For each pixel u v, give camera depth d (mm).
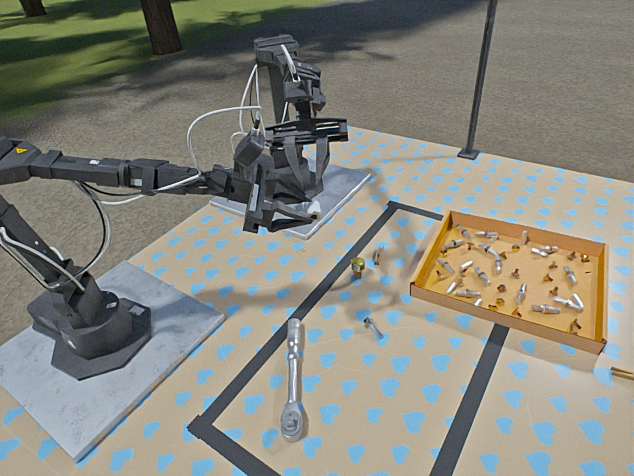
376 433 708
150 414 766
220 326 922
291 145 733
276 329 903
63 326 822
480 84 1277
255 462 684
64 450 707
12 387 815
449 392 756
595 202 1173
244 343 880
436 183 1314
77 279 806
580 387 743
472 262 1003
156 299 979
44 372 837
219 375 822
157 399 790
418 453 676
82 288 774
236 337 894
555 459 652
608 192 1206
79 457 704
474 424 706
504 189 1259
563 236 1013
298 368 822
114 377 815
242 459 690
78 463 704
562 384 750
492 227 1091
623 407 709
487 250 1027
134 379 809
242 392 789
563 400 727
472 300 921
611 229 1076
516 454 663
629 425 685
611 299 895
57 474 693
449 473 648
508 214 1160
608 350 798
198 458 696
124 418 764
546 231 1029
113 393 787
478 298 924
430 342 846
